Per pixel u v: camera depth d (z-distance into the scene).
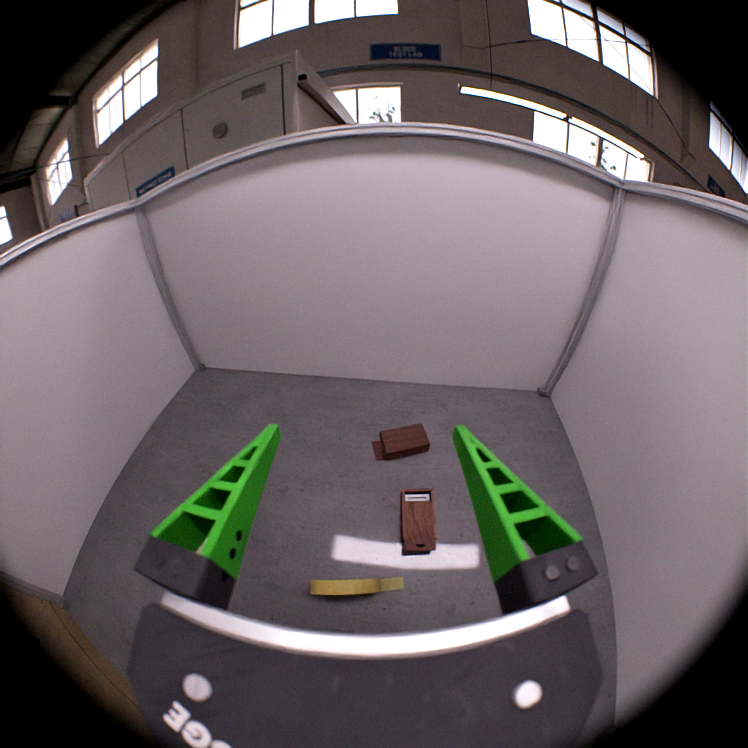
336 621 0.239
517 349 0.521
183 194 0.348
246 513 0.065
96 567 0.191
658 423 0.212
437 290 0.463
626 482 0.257
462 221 0.365
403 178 0.330
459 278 0.439
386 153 0.303
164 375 0.560
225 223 0.402
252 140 1.028
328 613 0.248
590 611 0.177
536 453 0.448
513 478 0.070
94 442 0.318
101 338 0.340
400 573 0.299
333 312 0.528
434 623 0.232
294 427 0.528
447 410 0.559
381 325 0.535
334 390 0.619
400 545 0.335
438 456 0.466
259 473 0.079
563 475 0.396
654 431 0.218
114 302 0.362
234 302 0.534
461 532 0.344
